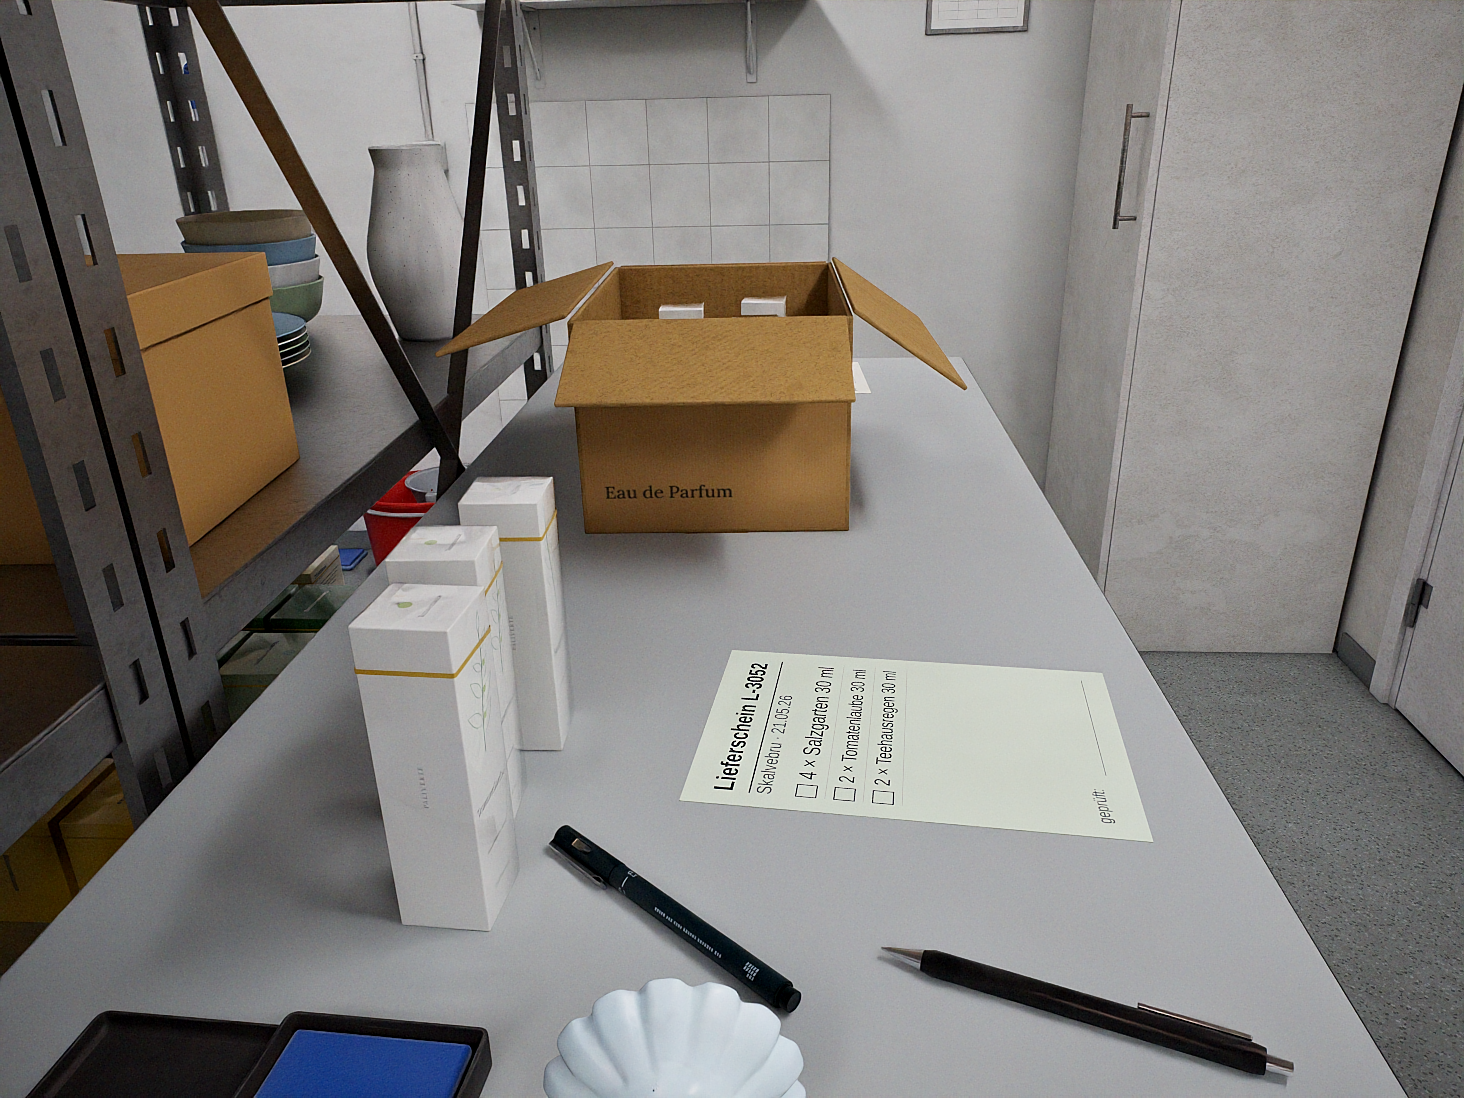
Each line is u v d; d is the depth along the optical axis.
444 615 0.381
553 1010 0.386
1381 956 1.596
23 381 0.441
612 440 0.778
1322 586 2.371
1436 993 1.531
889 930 0.418
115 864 0.468
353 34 2.608
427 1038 0.364
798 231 2.709
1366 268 2.106
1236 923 0.418
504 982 0.399
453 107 2.657
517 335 1.207
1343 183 2.049
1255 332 2.167
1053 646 0.627
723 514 0.798
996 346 2.797
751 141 2.633
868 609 0.678
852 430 1.040
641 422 0.772
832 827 0.478
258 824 0.491
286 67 2.649
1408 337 2.164
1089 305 2.481
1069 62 2.526
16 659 0.518
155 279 0.633
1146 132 2.080
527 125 1.232
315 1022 0.368
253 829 0.488
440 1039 0.363
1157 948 0.407
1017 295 2.742
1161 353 2.196
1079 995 0.375
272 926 0.430
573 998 0.391
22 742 0.450
